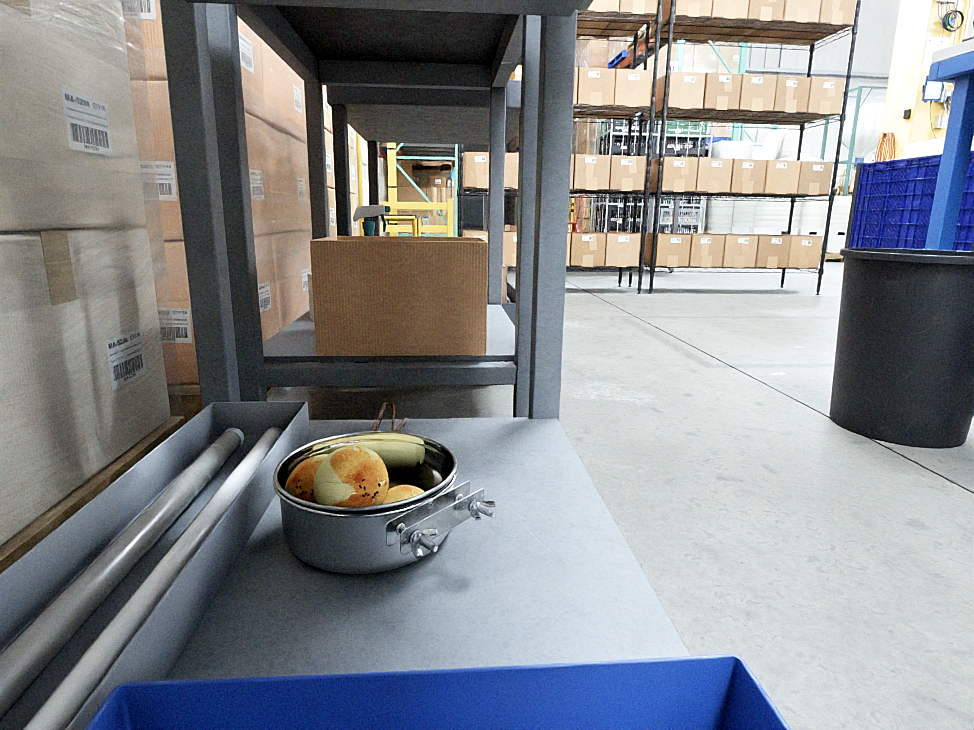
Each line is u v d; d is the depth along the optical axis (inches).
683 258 144.97
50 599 15.95
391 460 22.64
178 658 14.18
